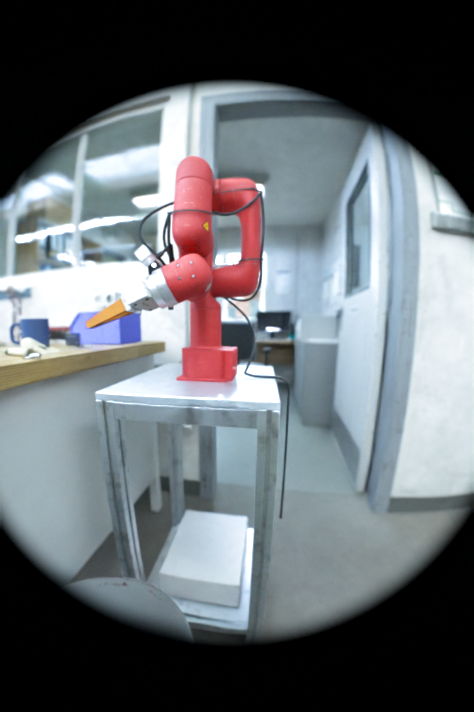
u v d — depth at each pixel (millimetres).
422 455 1067
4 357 526
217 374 580
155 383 560
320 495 1311
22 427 493
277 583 806
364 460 1281
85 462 694
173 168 1076
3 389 412
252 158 2099
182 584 609
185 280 453
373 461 1245
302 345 2378
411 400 1044
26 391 505
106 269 1254
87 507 692
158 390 500
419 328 996
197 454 1269
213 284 574
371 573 807
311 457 1723
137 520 1109
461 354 974
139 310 507
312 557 915
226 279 565
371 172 1143
